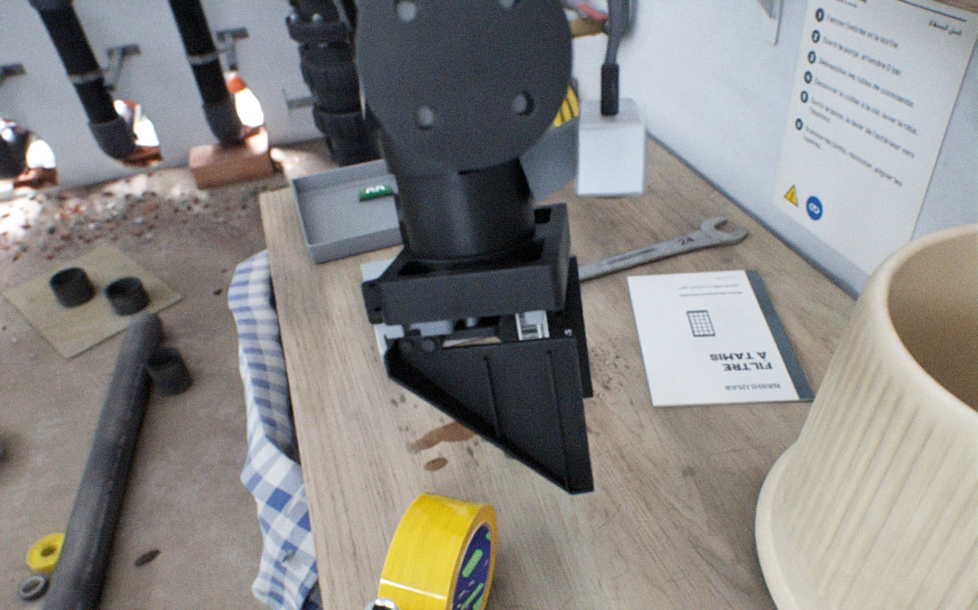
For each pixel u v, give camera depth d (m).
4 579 1.539
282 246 0.947
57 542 1.576
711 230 0.889
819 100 0.778
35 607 1.481
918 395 0.341
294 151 3.125
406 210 0.295
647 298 0.800
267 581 0.748
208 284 2.363
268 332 0.884
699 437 0.643
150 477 1.733
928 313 0.483
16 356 2.135
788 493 0.490
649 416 0.666
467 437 0.660
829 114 0.769
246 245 2.540
